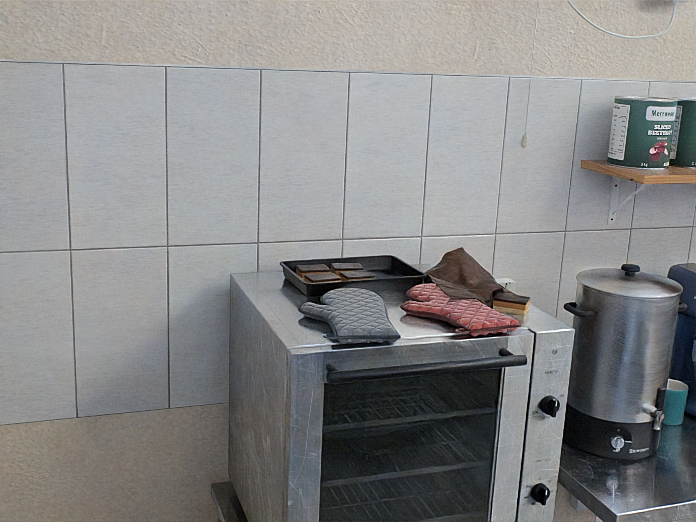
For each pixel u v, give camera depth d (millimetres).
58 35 1832
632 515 1762
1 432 2005
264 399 1761
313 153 2078
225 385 2154
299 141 2059
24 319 1951
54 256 1938
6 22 1793
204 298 2079
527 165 2283
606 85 2301
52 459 2062
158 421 2127
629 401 1938
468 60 2158
